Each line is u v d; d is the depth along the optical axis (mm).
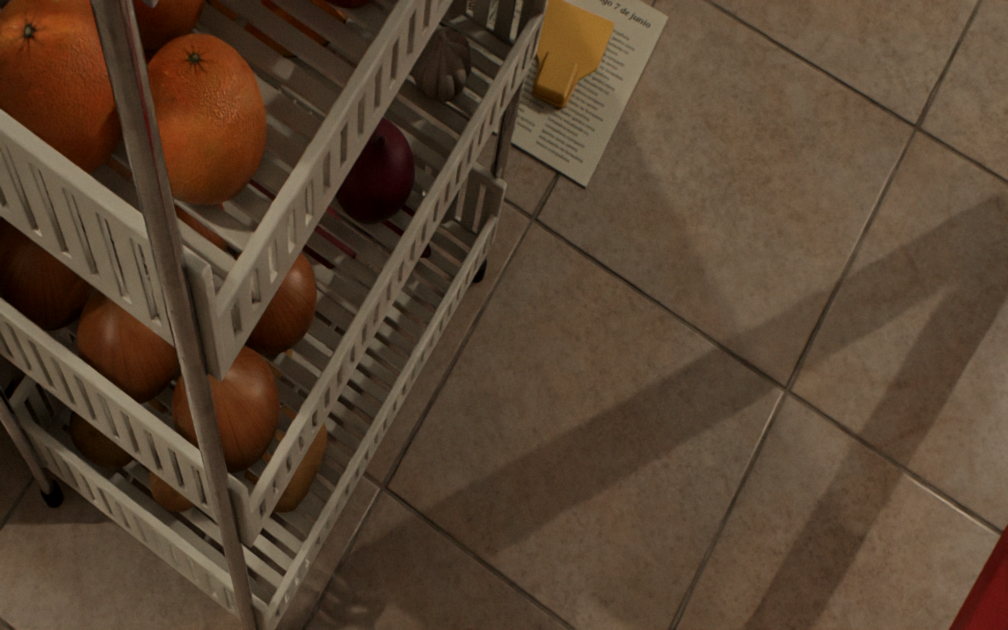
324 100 622
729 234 1219
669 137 1248
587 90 1260
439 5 635
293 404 832
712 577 1124
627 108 1258
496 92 847
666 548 1131
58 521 1138
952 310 1196
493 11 1270
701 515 1140
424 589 1120
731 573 1125
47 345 751
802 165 1239
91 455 1035
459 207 1227
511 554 1129
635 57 1270
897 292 1201
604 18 1279
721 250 1214
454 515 1139
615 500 1144
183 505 1027
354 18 636
